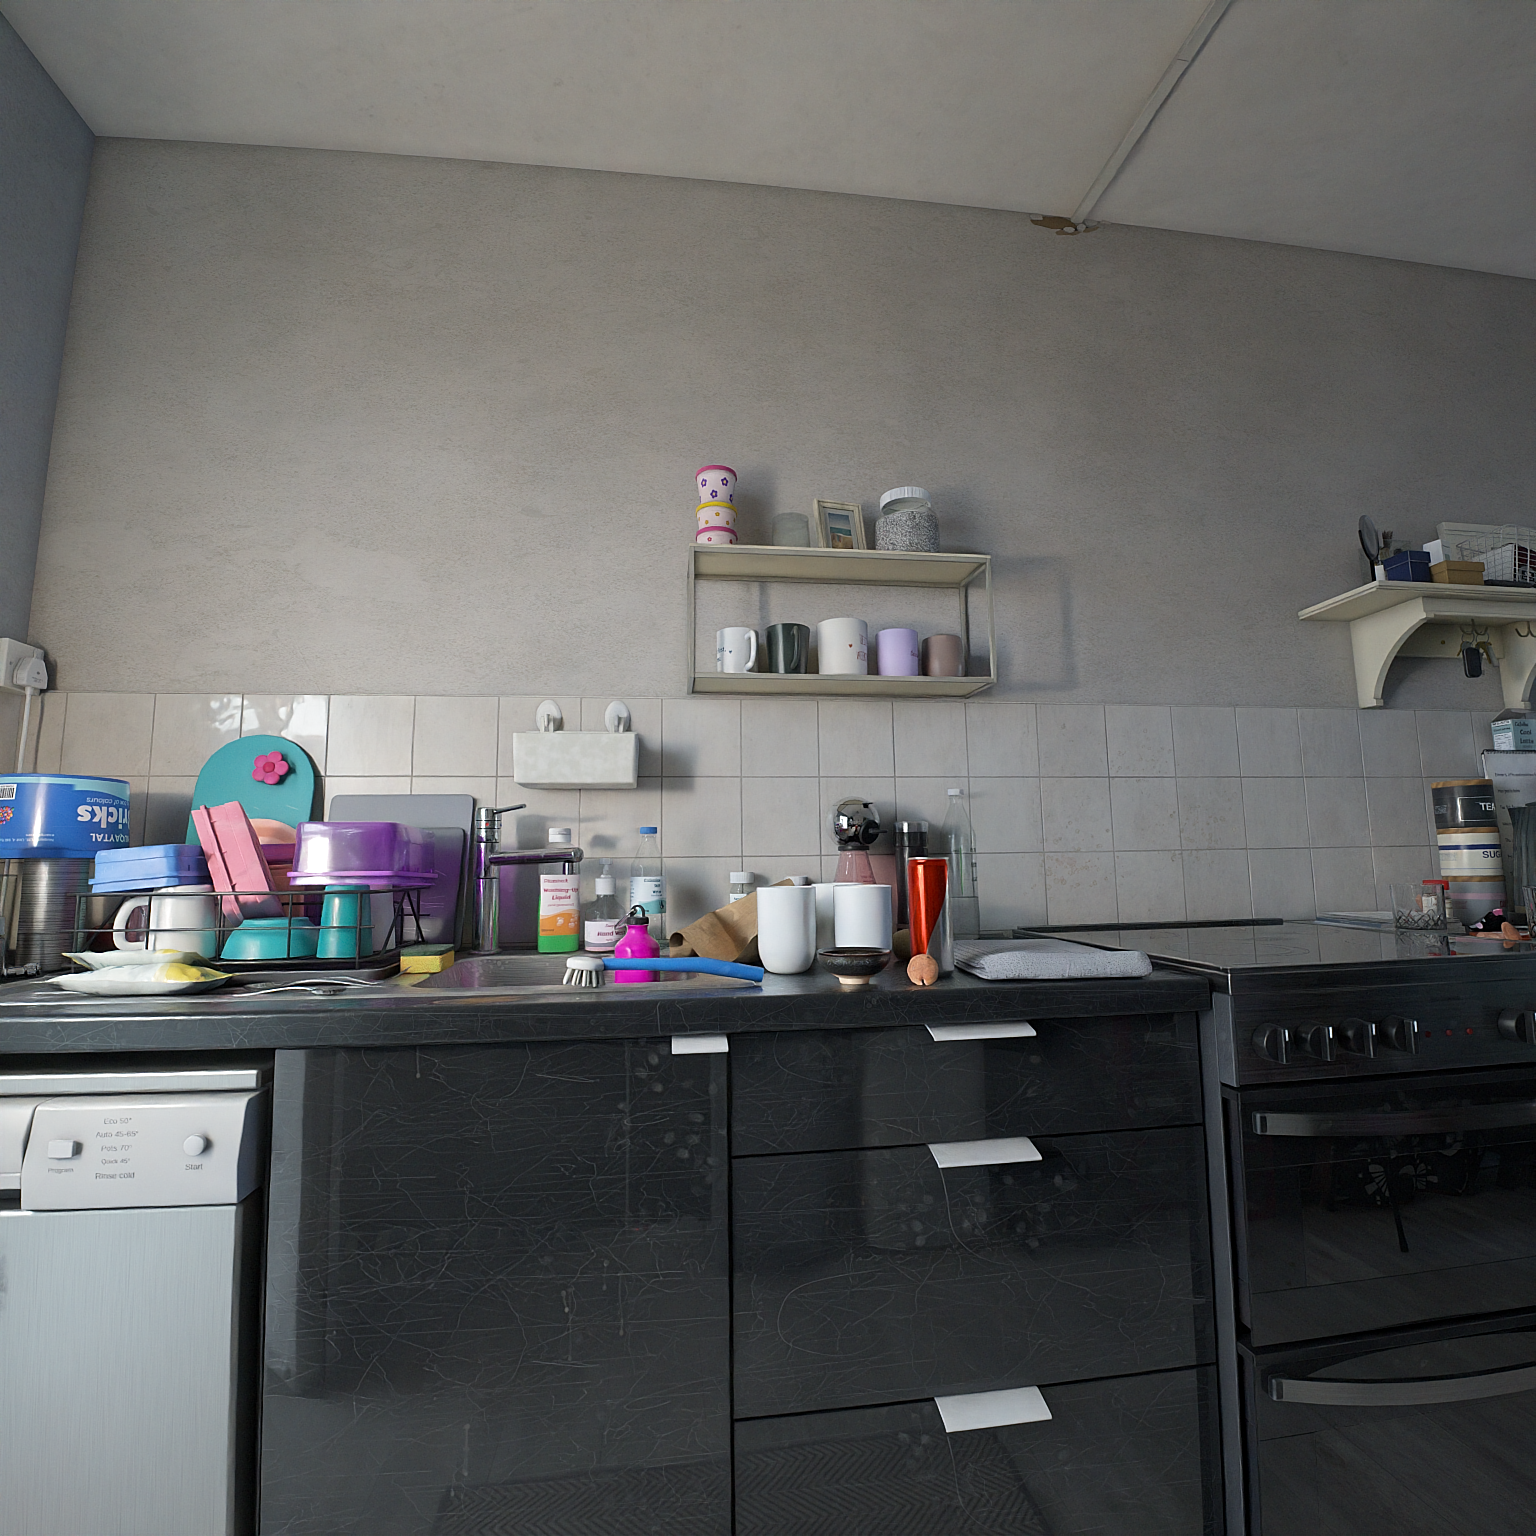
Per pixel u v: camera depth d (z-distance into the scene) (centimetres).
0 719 133.9
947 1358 89.7
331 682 146.8
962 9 134.9
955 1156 90.3
